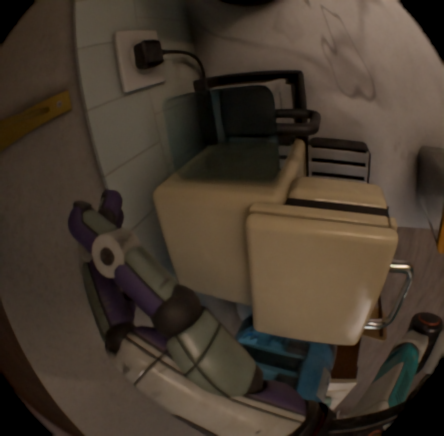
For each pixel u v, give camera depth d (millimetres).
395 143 308
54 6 129
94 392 228
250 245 207
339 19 253
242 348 94
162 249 359
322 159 383
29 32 115
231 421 73
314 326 220
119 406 265
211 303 534
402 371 128
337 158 337
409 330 237
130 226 299
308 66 326
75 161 226
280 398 83
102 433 211
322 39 289
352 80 301
